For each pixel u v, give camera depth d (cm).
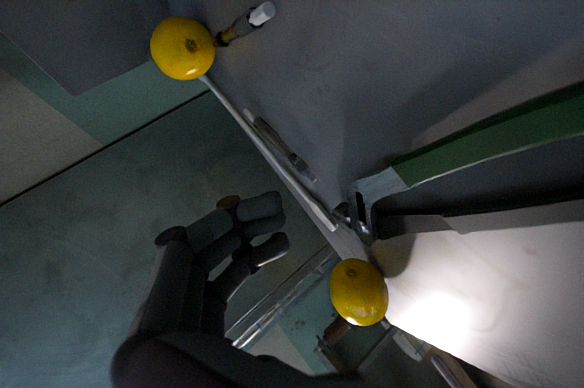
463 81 10.8
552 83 8.6
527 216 10.7
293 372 10.3
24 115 35.0
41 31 26.3
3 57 27.8
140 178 51.8
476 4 9.0
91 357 44.0
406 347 209.9
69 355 43.5
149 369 6.5
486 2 8.7
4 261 44.4
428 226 16.5
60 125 40.4
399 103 13.9
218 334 12.6
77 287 45.7
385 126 15.7
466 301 19.6
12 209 46.3
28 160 42.2
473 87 10.6
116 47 33.3
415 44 11.4
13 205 46.4
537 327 15.5
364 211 22.0
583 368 14.5
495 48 9.3
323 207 31.8
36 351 42.7
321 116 20.6
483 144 9.8
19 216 46.3
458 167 11.2
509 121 8.6
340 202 27.1
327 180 26.5
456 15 9.6
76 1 26.1
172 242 12.2
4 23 23.9
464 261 17.2
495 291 16.5
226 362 6.4
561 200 9.4
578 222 10.4
